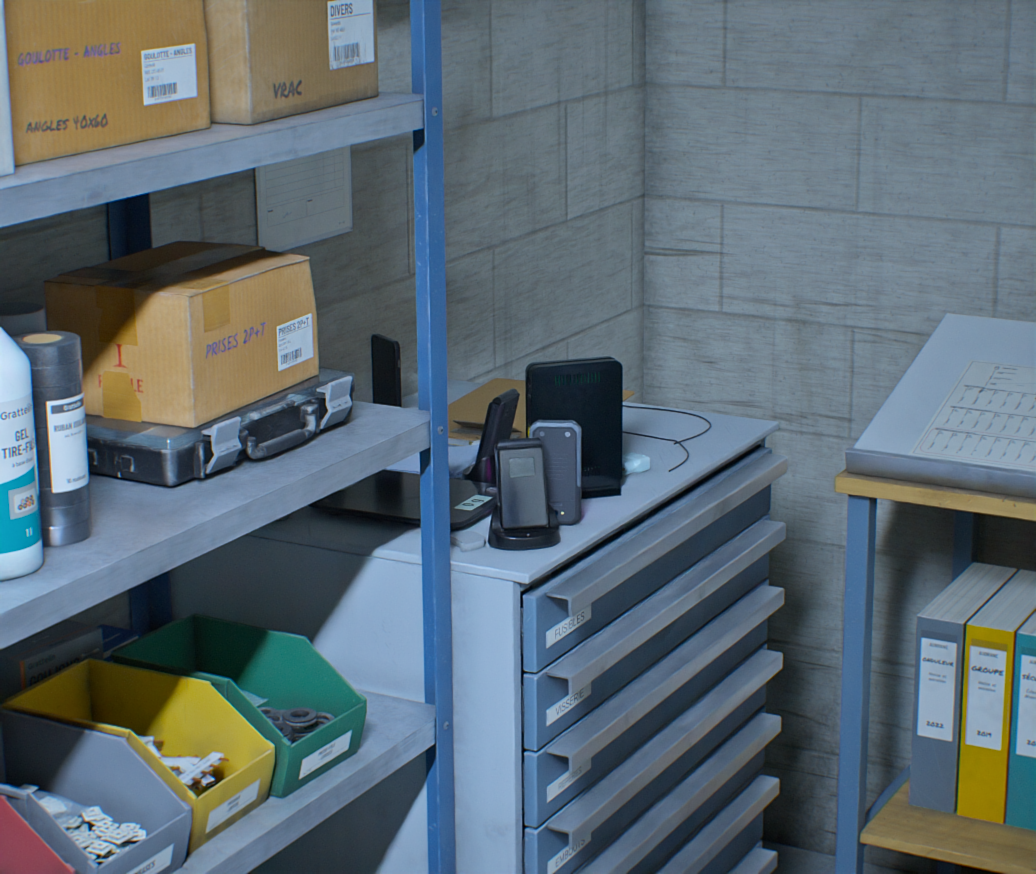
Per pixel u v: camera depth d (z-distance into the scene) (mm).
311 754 2393
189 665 2572
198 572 2764
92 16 2003
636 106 3885
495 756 2612
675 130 3900
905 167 3714
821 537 3952
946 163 3678
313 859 2785
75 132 2002
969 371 3422
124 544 2071
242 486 2249
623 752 2829
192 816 2226
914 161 3704
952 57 3631
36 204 1870
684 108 3882
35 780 2289
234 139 2106
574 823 2660
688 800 2953
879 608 3930
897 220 3743
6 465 1945
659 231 3962
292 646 2502
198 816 2235
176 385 2251
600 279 3842
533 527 2629
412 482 2821
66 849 2092
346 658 2684
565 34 3620
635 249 3952
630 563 2695
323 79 2307
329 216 3064
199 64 2146
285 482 2261
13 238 2508
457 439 3082
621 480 2886
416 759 2669
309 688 2504
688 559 2939
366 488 2797
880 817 3452
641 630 2749
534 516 2628
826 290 3835
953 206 3690
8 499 1953
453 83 3324
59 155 1988
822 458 3914
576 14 3645
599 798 2728
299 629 2708
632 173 3903
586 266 3788
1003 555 3794
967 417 3303
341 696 2483
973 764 3425
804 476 3939
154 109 2095
